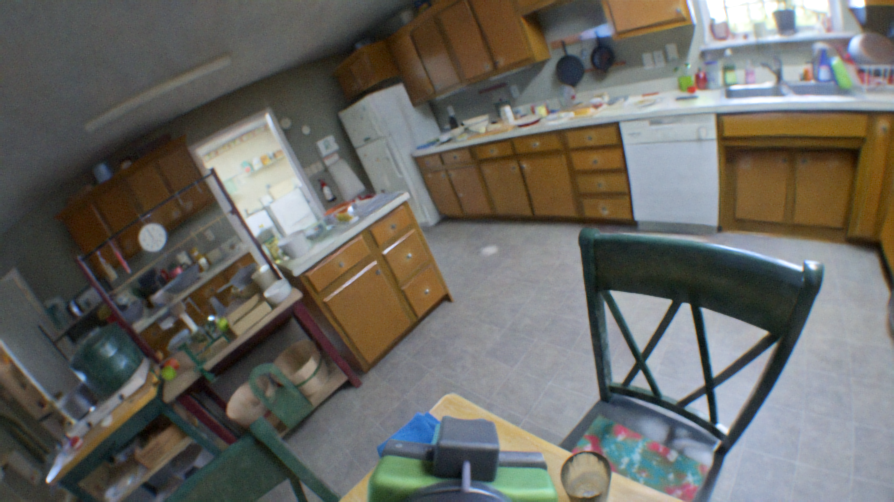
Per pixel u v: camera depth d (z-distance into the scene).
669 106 1.550
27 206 1.679
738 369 0.478
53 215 1.946
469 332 2.049
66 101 1.102
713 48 1.433
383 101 3.197
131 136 2.278
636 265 0.618
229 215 3.166
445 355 1.953
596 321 0.731
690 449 0.598
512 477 0.141
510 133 2.428
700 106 1.363
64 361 1.920
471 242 3.122
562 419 1.285
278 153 6.264
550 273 2.221
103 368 1.075
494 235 3.057
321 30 2.617
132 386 1.186
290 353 2.077
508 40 2.227
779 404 0.811
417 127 3.518
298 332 2.937
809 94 1.090
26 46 0.580
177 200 2.572
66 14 0.628
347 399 1.926
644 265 0.604
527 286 2.207
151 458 1.202
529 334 1.820
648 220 2.025
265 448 0.553
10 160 1.041
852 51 0.708
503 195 2.908
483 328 2.028
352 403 1.880
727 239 1.668
